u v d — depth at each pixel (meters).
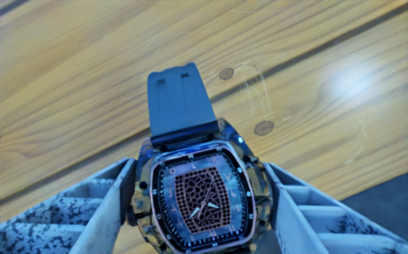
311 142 0.239
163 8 0.235
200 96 0.103
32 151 0.258
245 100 0.239
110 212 0.088
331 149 0.239
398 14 0.223
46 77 0.249
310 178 0.243
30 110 0.254
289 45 0.232
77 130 0.253
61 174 0.258
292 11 0.229
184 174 0.099
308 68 0.233
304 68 0.233
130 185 0.111
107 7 0.239
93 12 0.240
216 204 0.102
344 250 0.074
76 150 0.255
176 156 0.096
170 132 0.099
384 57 0.228
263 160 0.244
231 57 0.236
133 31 0.239
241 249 0.105
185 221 0.103
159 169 0.098
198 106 0.101
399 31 0.225
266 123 0.240
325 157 0.240
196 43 0.237
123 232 0.261
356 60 0.229
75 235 0.072
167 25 0.237
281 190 0.098
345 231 0.088
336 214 0.087
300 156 0.241
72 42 0.244
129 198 0.110
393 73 0.228
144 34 0.239
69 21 0.242
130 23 0.239
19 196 0.264
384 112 0.232
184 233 0.104
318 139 0.239
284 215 0.093
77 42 0.244
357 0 0.224
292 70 0.234
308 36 0.230
